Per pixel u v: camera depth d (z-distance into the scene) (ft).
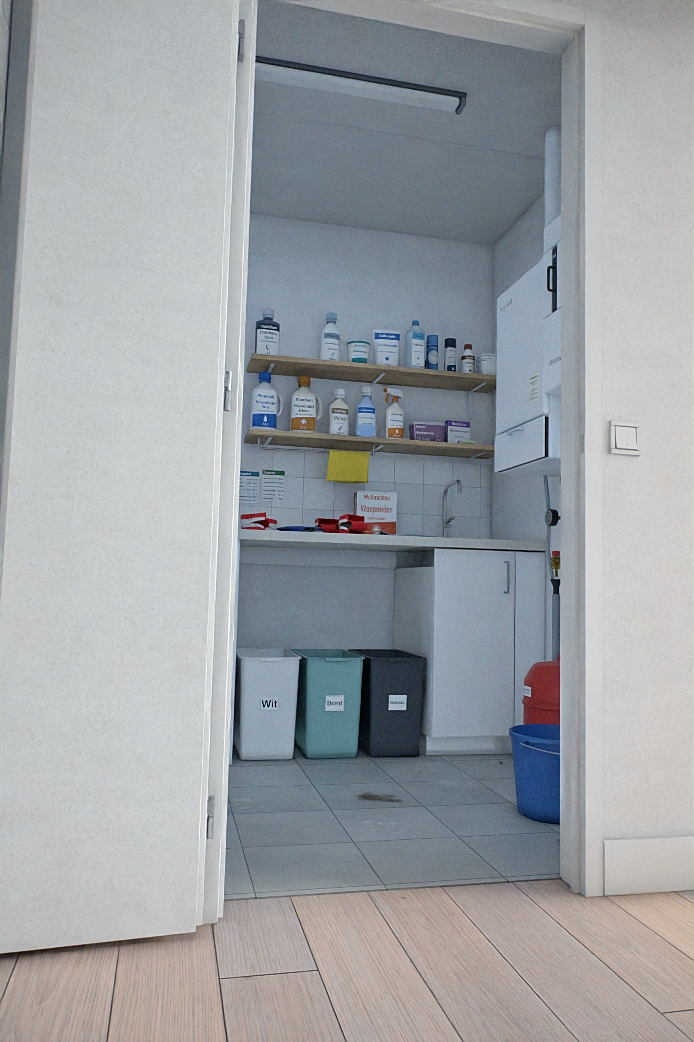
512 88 9.021
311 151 10.444
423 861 6.418
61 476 4.872
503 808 8.027
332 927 5.169
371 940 4.995
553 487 10.715
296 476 12.069
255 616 11.781
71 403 4.923
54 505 4.847
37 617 4.769
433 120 9.680
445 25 6.429
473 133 9.934
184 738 4.987
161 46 5.274
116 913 4.785
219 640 5.331
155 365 5.104
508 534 12.070
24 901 4.632
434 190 11.387
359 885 5.870
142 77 5.218
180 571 5.057
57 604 4.810
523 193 11.408
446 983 4.477
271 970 4.575
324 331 11.895
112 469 4.971
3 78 1.514
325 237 12.503
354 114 9.598
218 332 5.251
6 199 1.526
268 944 4.903
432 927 5.209
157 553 5.020
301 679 10.515
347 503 12.220
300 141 10.215
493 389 12.681
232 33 5.525
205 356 5.211
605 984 4.512
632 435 6.187
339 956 4.769
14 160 1.535
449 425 12.371
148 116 5.211
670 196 6.476
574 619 6.047
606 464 6.146
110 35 5.172
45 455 4.852
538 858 6.561
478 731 10.419
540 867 6.350
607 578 6.070
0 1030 3.901
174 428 5.112
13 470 4.788
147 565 4.995
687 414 6.349
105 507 4.941
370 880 5.975
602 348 6.219
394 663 10.352
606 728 5.969
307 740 10.076
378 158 10.573
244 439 11.844
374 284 12.630
